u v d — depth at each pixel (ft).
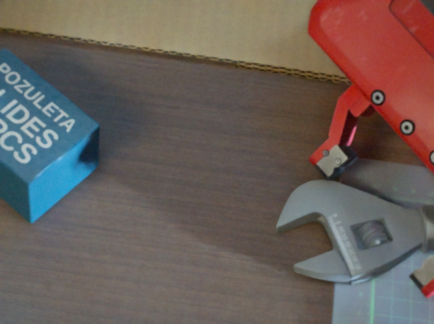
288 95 2.106
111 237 1.910
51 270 1.865
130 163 1.991
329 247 1.944
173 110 2.061
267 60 2.114
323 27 1.881
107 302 1.845
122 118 2.040
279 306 1.874
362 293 1.895
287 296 1.886
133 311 1.842
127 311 1.841
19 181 1.812
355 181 2.012
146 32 2.119
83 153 1.889
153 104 2.063
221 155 2.020
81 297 1.845
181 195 1.968
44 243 1.890
